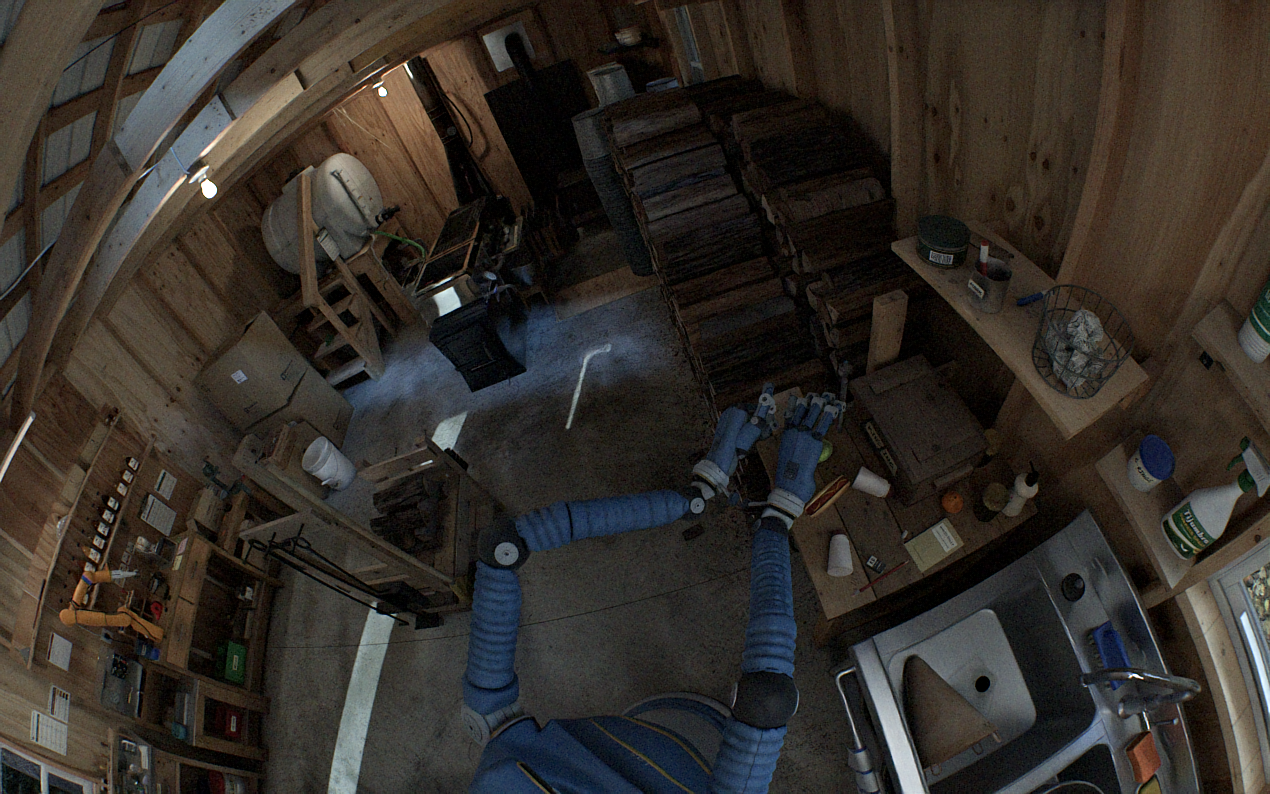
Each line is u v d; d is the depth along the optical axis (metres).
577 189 4.020
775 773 1.191
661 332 2.934
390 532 1.735
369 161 3.788
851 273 1.168
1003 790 0.425
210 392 2.460
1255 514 0.204
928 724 0.686
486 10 2.166
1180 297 0.364
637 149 1.509
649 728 1.007
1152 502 0.435
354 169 3.399
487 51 3.272
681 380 2.607
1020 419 0.950
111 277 1.050
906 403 0.999
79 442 1.256
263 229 3.101
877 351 1.119
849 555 0.922
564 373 2.947
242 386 2.515
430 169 4.070
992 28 0.522
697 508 0.931
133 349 1.852
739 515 1.963
